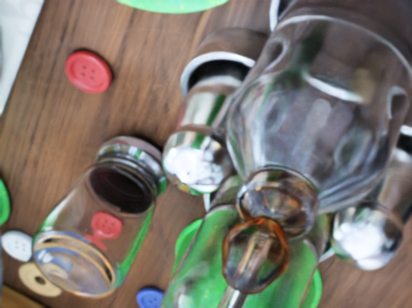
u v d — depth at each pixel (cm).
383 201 36.8
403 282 49.1
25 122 51.5
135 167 47.2
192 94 38.9
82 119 49.7
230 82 38.9
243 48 39.4
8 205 56.3
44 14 45.8
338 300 51.9
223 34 40.5
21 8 45.6
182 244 51.9
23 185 55.2
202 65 42.5
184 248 51.2
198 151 36.5
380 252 36.1
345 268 50.0
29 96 50.0
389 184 37.2
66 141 51.3
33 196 55.5
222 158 36.9
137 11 43.6
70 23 45.6
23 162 53.8
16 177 54.9
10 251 59.4
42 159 53.0
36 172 54.0
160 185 48.4
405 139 39.2
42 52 47.5
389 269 48.9
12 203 56.7
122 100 47.7
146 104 47.3
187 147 36.7
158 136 48.5
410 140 39.3
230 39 39.9
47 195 55.0
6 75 49.1
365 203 36.6
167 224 52.9
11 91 50.2
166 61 45.0
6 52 48.0
